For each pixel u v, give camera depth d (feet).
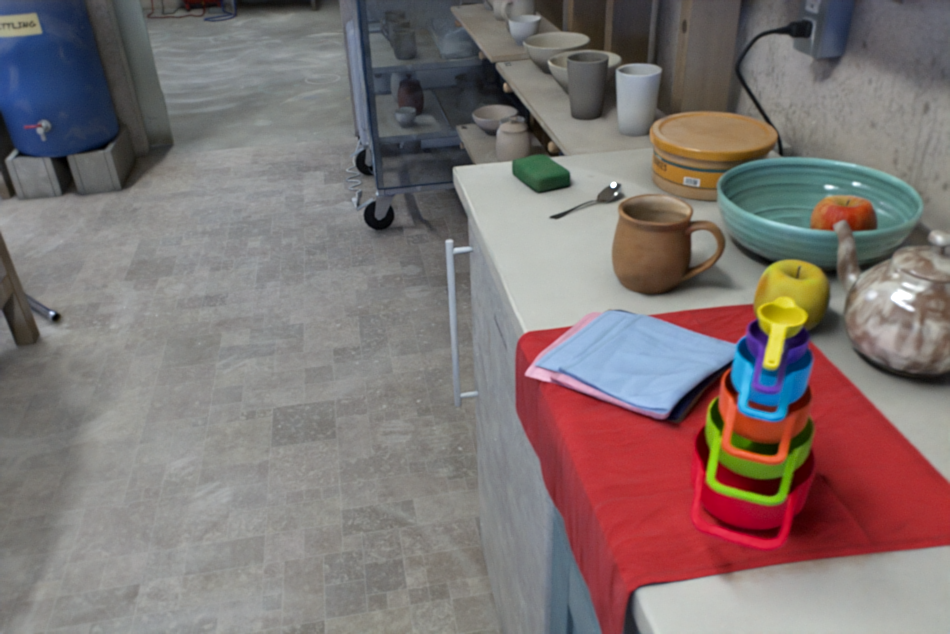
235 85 16.760
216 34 21.018
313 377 7.775
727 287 3.142
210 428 7.169
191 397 7.573
